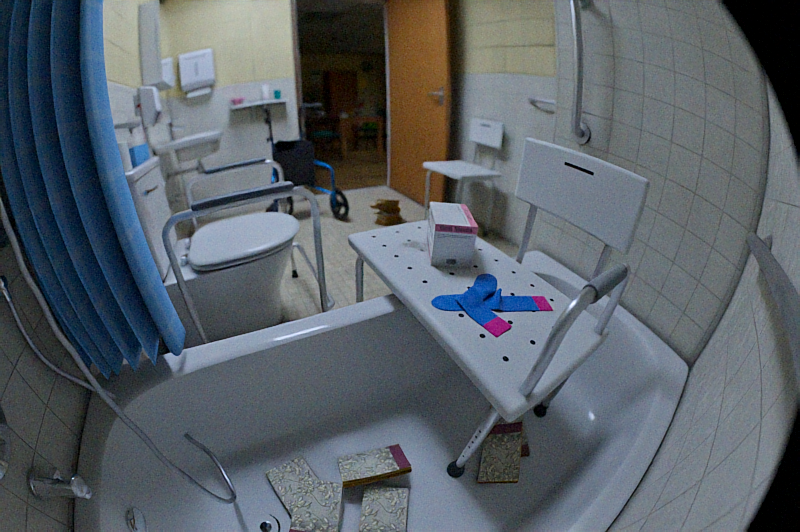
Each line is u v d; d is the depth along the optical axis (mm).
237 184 2510
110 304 479
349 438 736
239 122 2219
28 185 269
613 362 627
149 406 536
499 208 1958
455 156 2238
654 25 200
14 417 225
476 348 503
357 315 722
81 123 320
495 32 1332
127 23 801
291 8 1777
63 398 391
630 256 602
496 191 1936
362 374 795
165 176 1709
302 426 761
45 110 243
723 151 187
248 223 1173
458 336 533
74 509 260
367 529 503
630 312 627
